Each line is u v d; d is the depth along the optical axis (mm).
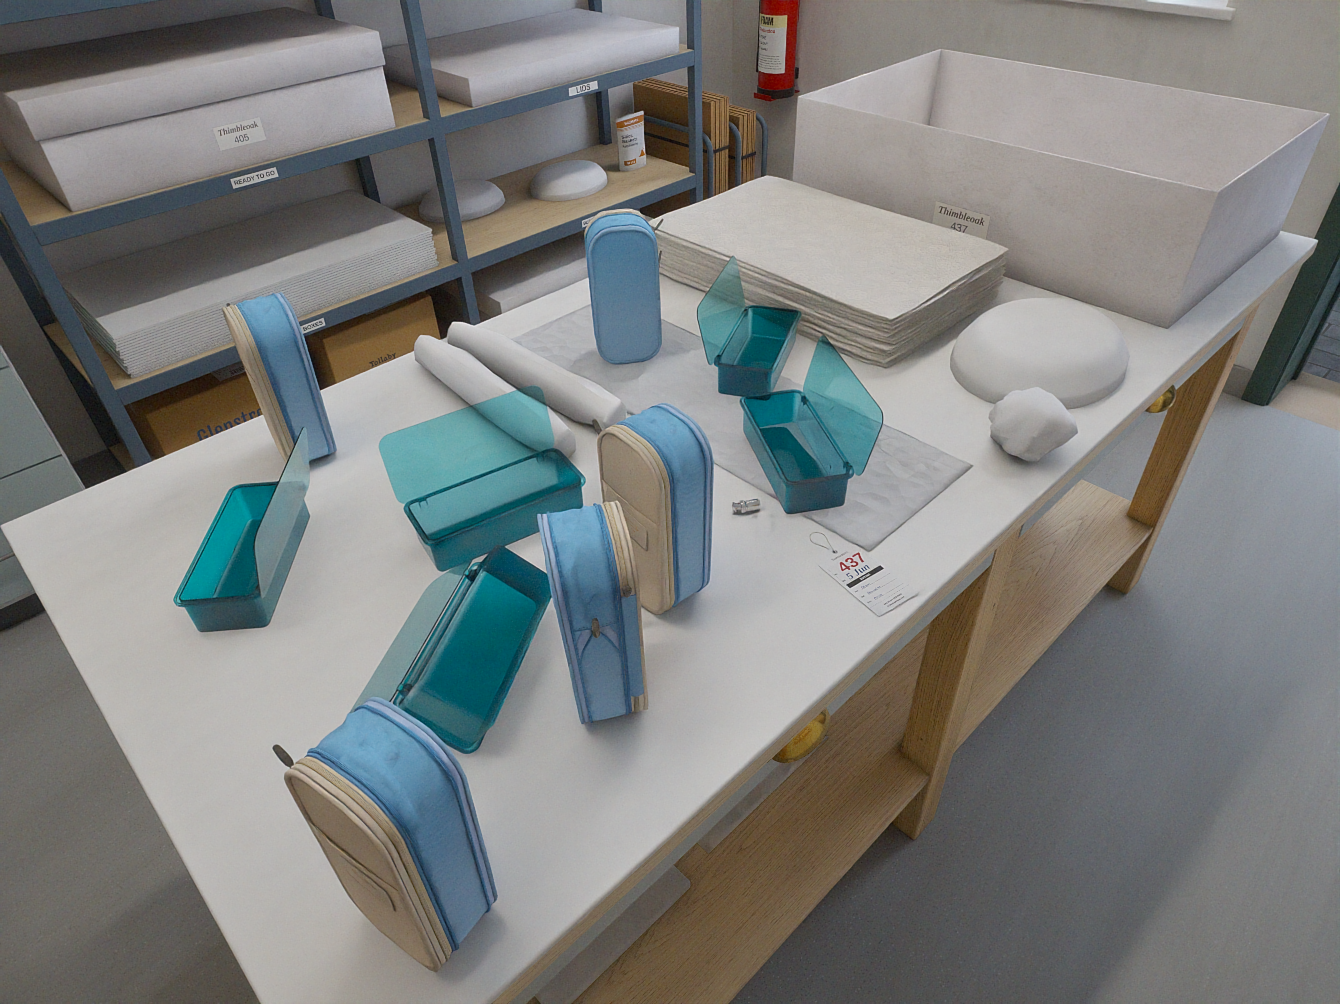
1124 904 1572
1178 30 2488
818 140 1696
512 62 2446
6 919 1613
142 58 1960
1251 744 1820
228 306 1061
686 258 1518
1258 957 1495
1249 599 2137
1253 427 2690
